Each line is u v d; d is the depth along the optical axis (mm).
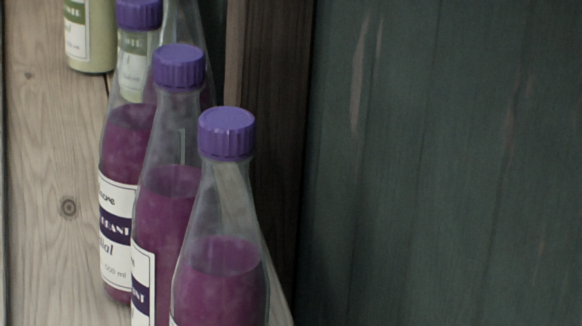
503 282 696
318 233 1148
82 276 990
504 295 695
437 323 815
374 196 952
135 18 842
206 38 1772
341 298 1075
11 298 960
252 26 1096
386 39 898
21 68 1337
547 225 632
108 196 908
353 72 995
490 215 710
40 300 959
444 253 793
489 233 713
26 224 1057
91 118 1238
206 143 687
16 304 953
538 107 635
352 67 997
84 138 1199
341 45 1028
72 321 937
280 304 966
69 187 1115
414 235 854
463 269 760
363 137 976
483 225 722
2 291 946
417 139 839
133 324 864
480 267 731
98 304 957
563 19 600
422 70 821
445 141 780
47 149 1177
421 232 838
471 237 743
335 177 1073
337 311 1092
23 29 1432
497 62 687
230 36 1145
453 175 768
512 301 684
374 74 934
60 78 1318
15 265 1001
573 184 599
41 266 1001
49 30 1432
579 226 595
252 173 1175
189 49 775
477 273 736
